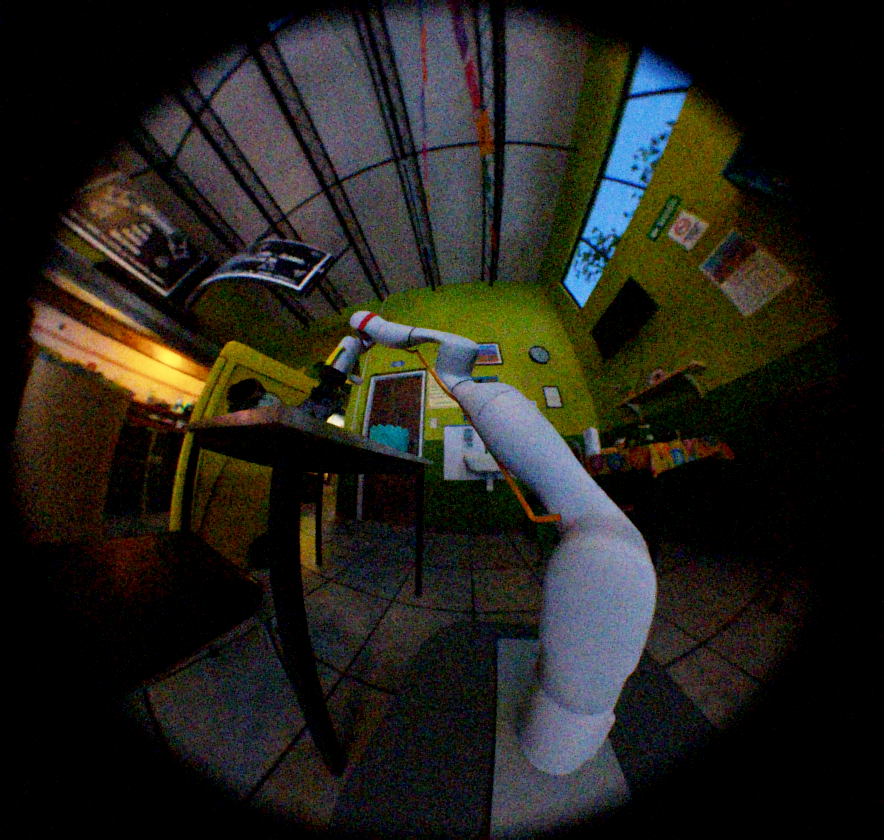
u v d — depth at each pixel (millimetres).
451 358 329
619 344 976
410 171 927
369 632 358
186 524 196
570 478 150
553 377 1819
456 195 1235
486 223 1587
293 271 1075
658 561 383
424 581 740
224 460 496
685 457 348
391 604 533
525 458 176
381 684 173
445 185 1110
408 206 1375
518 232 1629
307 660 79
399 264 2334
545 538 836
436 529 1564
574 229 1058
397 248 2035
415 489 1818
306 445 182
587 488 137
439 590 660
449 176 993
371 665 228
